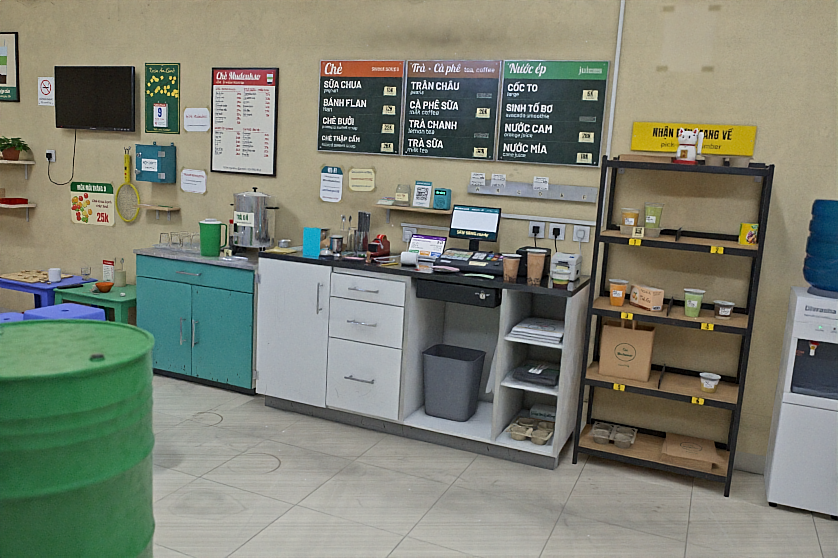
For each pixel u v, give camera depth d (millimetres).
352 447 3559
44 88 5105
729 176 3400
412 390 3745
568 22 3607
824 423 3019
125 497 1912
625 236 3318
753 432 3502
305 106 4274
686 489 3303
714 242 3287
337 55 4146
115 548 1900
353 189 4211
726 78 3352
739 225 3410
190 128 4633
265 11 4301
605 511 3044
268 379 3947
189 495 2967
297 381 3871
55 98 4976
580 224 3711
